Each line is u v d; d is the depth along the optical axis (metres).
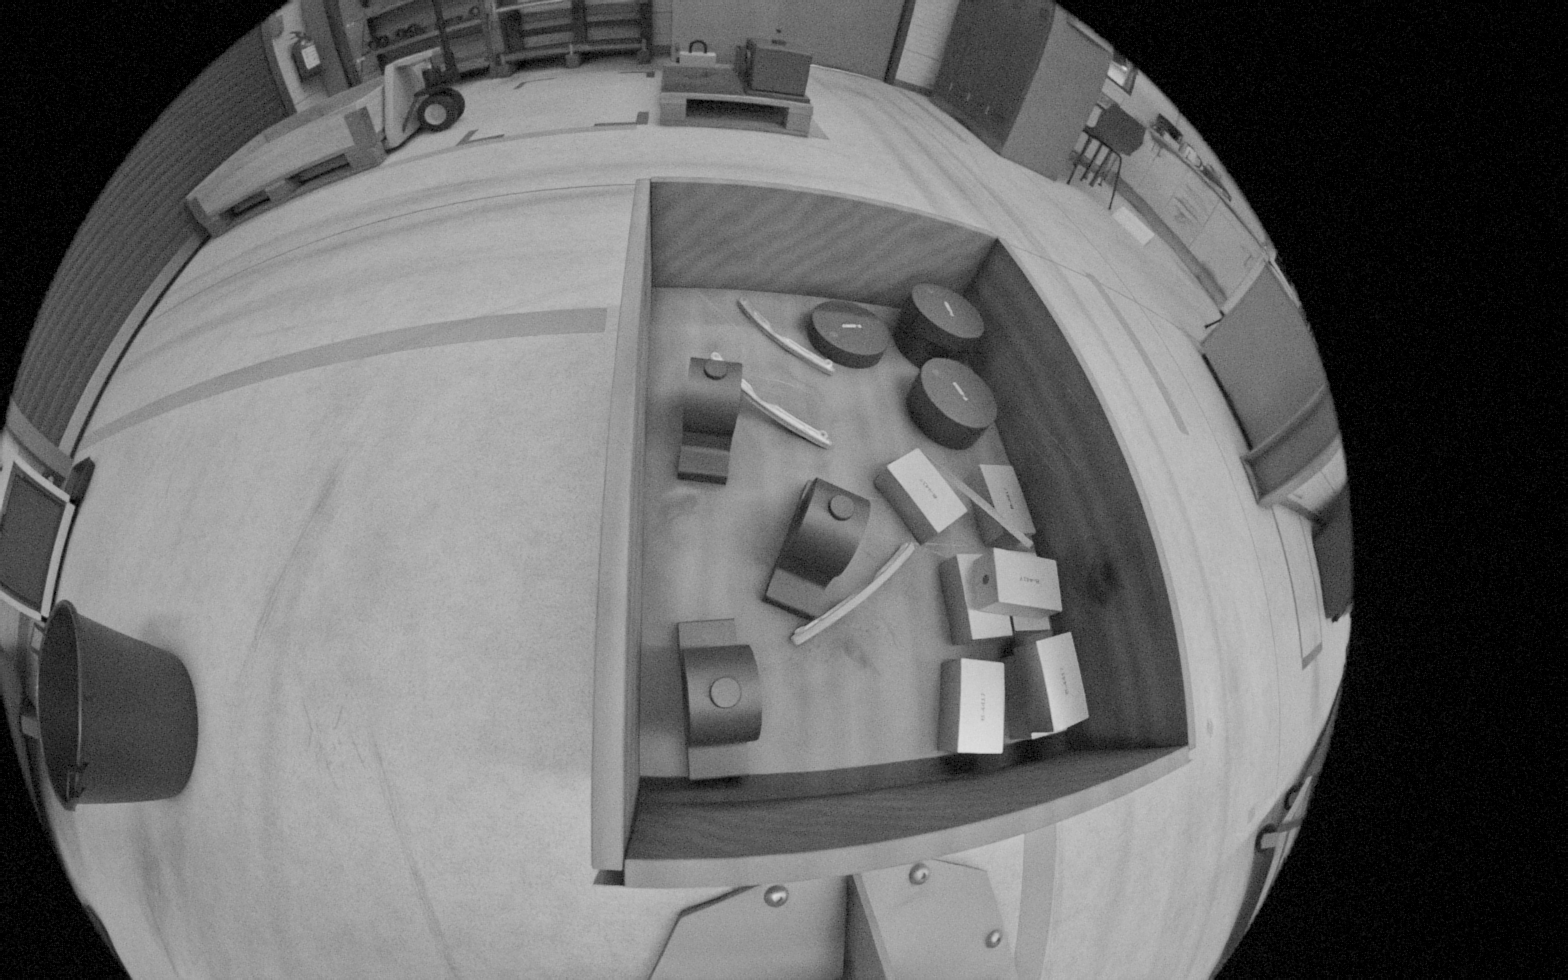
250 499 0.694
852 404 0.594
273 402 0.780
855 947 0.431
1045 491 0.498
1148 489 0.750
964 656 0.476
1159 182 1.382
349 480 0.706
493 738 0.573
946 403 0.524
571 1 1.301
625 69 1.703
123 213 0.560
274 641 0.603
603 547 0.305
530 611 0.634
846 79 1.863
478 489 0.699
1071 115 1.061
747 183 0.490
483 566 0.656
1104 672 0.387
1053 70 0.842
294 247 1.042
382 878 0.492
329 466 0.717
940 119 1.678
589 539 0.673
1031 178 1.459
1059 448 0.464
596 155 1.146
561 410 0.753
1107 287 1.083
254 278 0.996
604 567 0.300
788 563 0.472
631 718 0.331
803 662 0.474
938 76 1.653
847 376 0.612
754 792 0.428
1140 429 0.818
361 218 1.065
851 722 0.452
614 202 1.013
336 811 0.520
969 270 0.569
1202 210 1.080
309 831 0.504
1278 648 0.600
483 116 1.403
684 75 1.152
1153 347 0.982
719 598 0.496
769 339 0.633
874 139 1.338
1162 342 1.010
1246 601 0.654
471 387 0.774
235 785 0.513
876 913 0.477
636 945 0.481
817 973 0.449
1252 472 0.816
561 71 1.733
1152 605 0.322
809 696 0.462
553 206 1.011
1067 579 0.460
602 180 1.068
